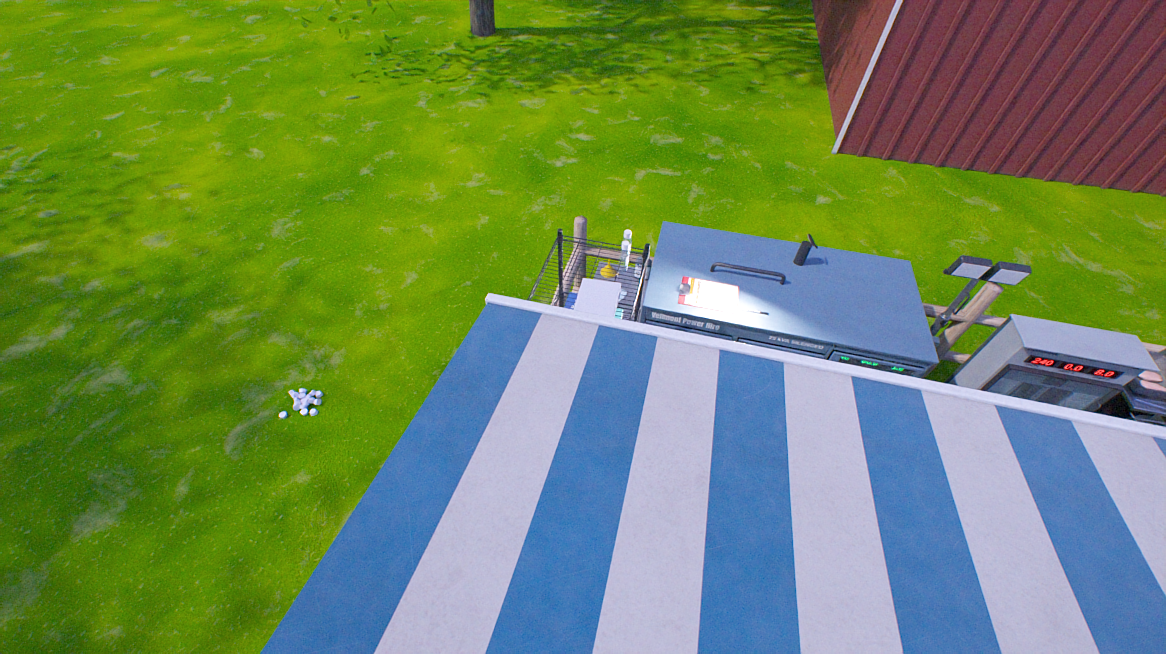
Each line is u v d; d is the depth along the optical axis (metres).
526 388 1.170
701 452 1.066
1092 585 0.893
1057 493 1.021
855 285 2.818
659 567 0.887
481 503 0.950
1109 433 1.128
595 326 1.338
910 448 1.086
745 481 1.020
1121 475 1.053
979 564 0.910
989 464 1.064
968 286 2.708
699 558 0.902
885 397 1.187
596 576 0.868
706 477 1.023
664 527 0.941
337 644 0.763
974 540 0.943
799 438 1.099
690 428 1.108
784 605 0.846
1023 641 0.822
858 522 0.960
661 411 1.138
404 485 0.970
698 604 0.844
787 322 2.622
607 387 1.182
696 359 1.261
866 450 1.080
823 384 1.212
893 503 0.991
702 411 1.144
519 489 0.977
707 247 3.039
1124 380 2.431
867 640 0.810
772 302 2.722
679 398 1.168
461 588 0.835
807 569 0.892
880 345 2.519
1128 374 2.400
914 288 2.804
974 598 0.867
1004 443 1.103
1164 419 2.792
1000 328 2.642
